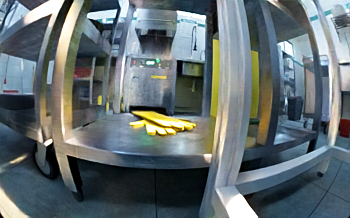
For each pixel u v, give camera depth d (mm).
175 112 2409
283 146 264
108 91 2363
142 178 384
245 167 465
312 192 170
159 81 1794
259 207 219
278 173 182
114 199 253
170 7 642
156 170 449
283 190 253
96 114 519
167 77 1808
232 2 162
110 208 216
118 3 553
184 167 220
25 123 163
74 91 470
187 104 2614
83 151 190
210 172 201
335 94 211
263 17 240
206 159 226
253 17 417
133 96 1751
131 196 283
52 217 98
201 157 224
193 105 2634
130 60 1711
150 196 297
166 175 421
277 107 249
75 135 229
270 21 239
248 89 168
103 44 507
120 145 231
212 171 196
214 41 1563
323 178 194
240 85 174
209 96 691
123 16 2303
